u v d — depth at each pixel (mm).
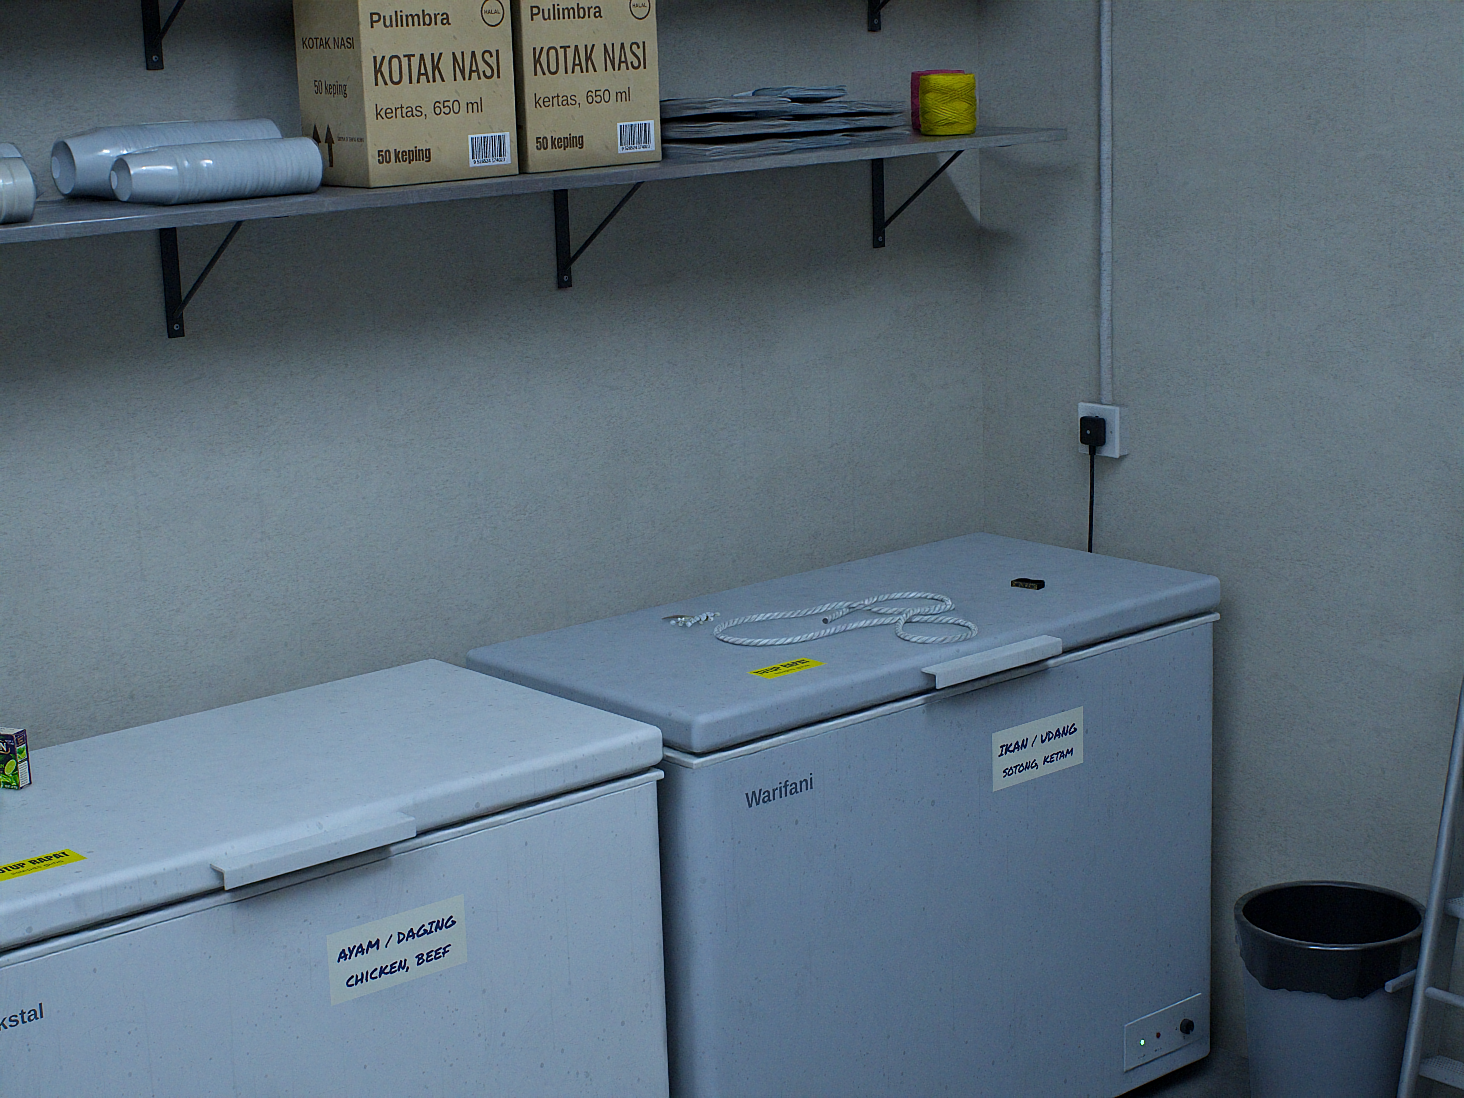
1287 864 4278
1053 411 4506
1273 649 4226
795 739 3589
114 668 3577
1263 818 4301
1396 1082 3971
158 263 3534
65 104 3413
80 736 3558
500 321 3920
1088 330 4415
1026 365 4536
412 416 3840
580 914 3379
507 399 3949
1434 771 4026
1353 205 3967
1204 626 4145
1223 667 4312
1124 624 4005
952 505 4619
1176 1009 4234
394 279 3786
